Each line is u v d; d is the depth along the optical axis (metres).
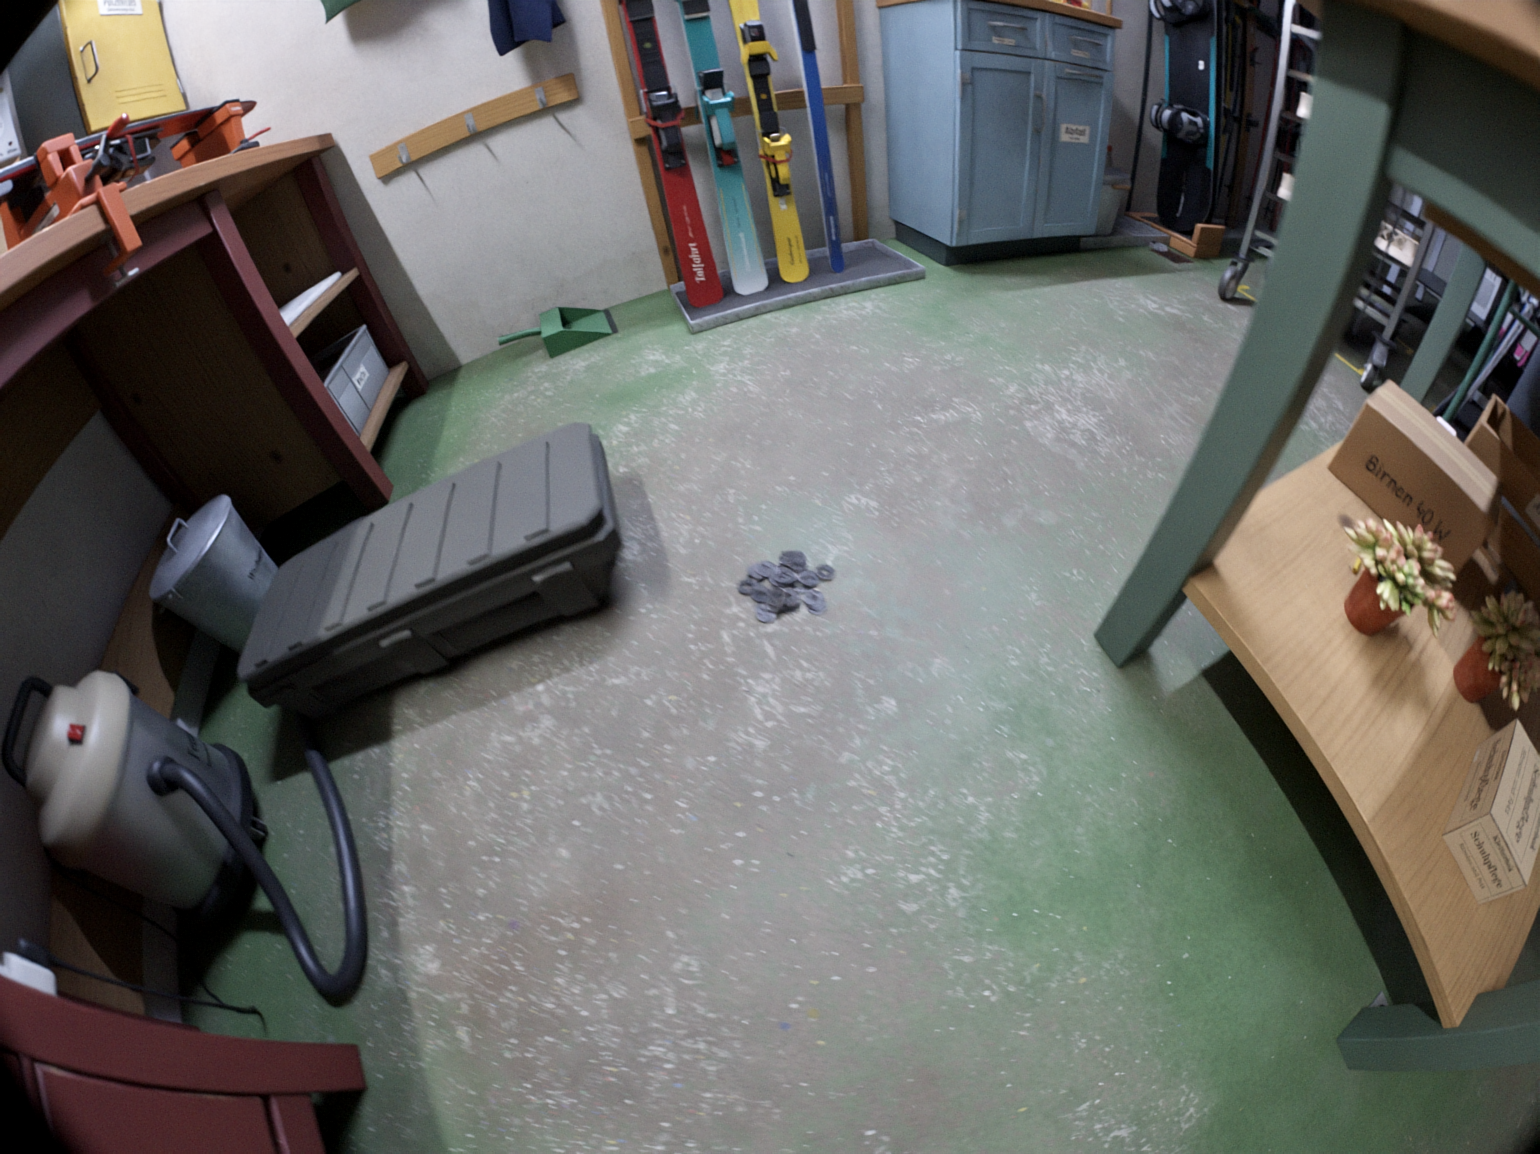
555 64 0.917
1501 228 0.079
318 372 1.102
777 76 1.142
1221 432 0.363
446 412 1.246
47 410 0.298
